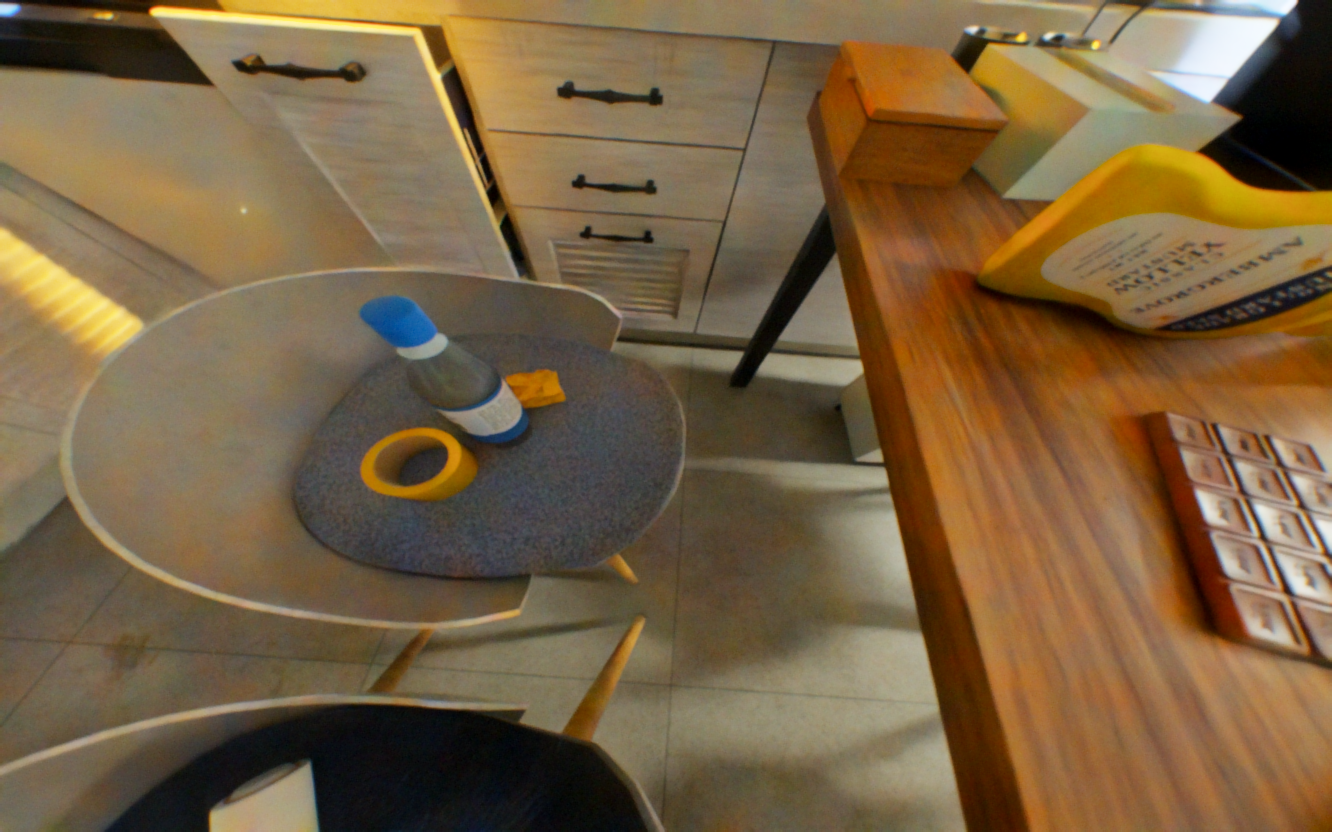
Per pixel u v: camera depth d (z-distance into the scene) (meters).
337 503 0.395
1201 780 0.127
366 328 0.479
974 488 0.182
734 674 0.725
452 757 0.291
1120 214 0.195
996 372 0.225
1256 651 0.149
